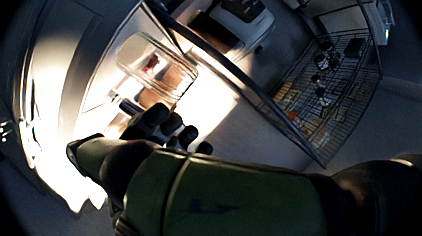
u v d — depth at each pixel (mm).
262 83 665
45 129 108
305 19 537
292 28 558
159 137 89
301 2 277
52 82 90
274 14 521
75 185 159
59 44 76
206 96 653
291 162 969
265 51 600
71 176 139
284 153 903
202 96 650
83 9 69
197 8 208
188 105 657
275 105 266
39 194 236
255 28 266
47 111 100
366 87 384
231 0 217
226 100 675
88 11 72
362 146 653
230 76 630
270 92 664
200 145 100
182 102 647
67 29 72
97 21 80
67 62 88
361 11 209
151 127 78
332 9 323
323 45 494
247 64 617
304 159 995
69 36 77
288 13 520
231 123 731
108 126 234
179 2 167
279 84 680
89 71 94
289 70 655
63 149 119
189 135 98
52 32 65
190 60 576
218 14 255
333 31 445
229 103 683
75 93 98
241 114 718
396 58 444
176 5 169
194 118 689
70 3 59
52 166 134
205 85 631
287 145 874
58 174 143
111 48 98
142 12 96
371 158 530
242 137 779
